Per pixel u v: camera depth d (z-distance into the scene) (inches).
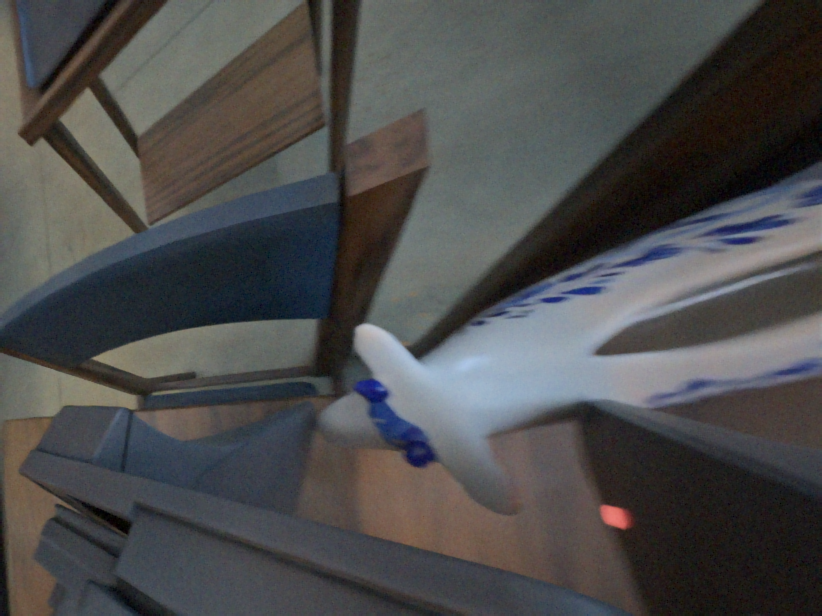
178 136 31.42
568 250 6.27
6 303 67.66
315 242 6.65
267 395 19.47
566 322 2.88
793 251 2.22
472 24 24.24
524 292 3.43
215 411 11.10
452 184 25.16
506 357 3.03
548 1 21.97
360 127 28.73
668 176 4.59
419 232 26.45
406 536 7.97
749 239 2.36
